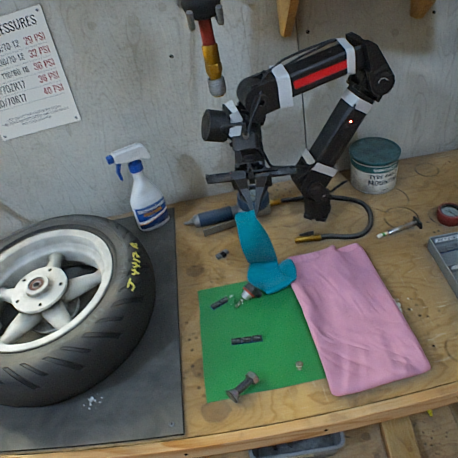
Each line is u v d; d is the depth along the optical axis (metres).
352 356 0.698
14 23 0.822
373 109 1.028
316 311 0.773
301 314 0.800
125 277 0.785
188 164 1.088
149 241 1.041
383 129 1.066
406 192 1.013
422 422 1.196
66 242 0.953
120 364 0.780
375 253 0.882
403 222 0.936
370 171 0.989
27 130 0.981
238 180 0.791
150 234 1.061
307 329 0.771
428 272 0.813
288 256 0.925
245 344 0.773
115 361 0.731
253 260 0.870
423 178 1.042
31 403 0.688
